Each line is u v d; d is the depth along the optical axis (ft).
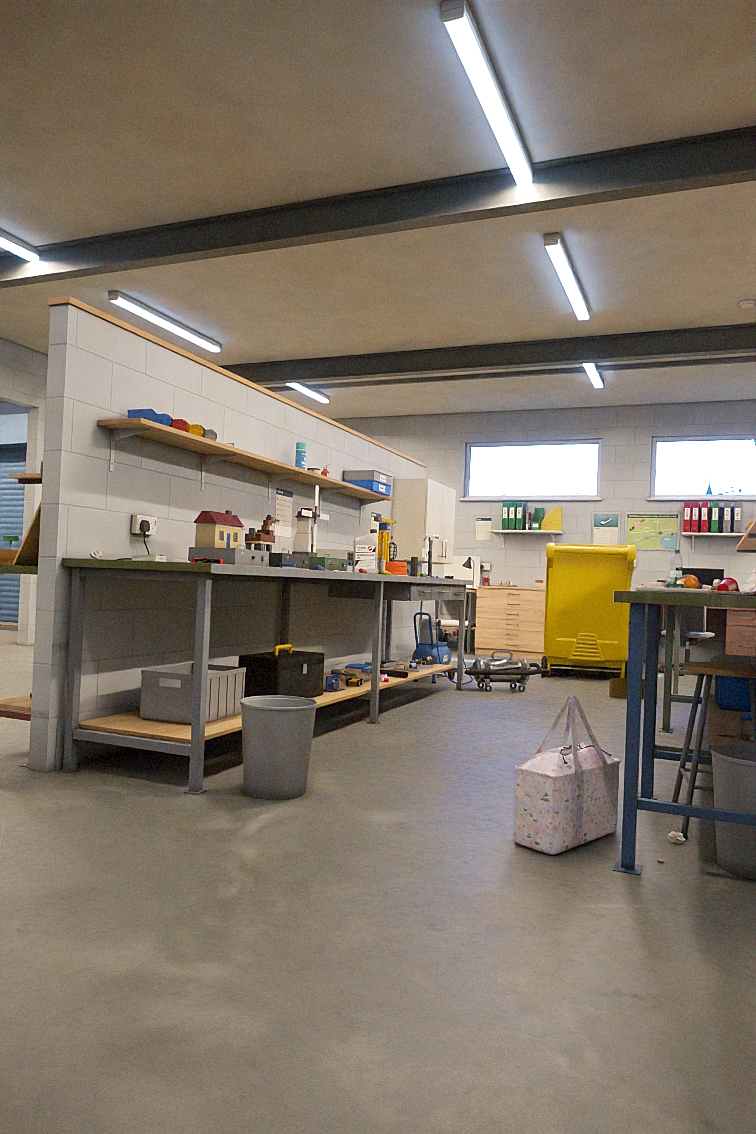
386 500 20.225
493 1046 4.783
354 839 8.499
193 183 15.425
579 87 11.978
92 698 11.478
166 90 12.487
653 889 7.427
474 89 12.133
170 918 6.365
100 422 11.362
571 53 11.226
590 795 8.647
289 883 7.199
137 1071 4.400
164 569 10.167
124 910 6.478
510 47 11.155
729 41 10.848
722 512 30.708
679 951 6.161
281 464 14.768
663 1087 4.455
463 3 10.201
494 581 34.138
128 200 16.247
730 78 11.622
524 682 21.113
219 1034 4.787
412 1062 4.589
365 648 20.747
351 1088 4.331
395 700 18.626
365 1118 4.094
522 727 15.743
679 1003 5.378
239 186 15.467
